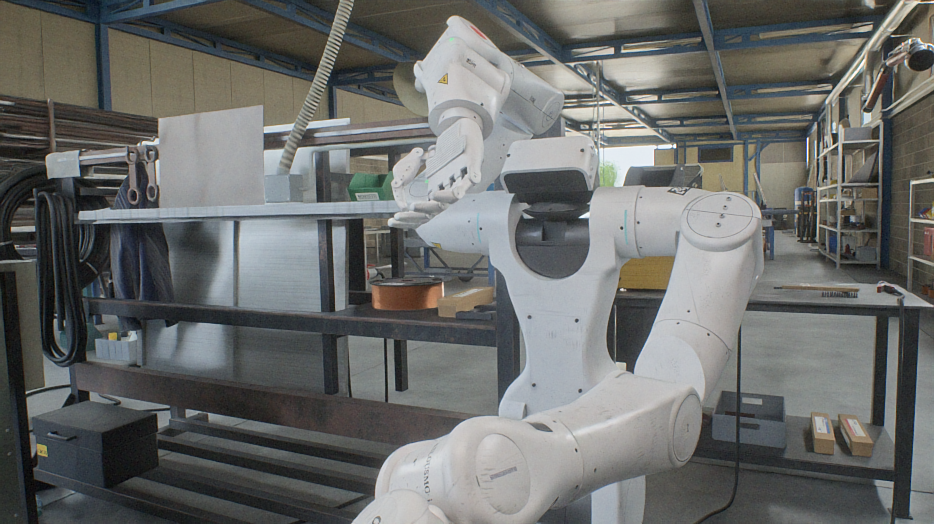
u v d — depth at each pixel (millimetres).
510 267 919
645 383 642
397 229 2750
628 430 561
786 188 28951
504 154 1062
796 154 28655
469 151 685
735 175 29860
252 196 2263
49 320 2854
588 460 506
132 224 2784
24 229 8528
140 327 2838
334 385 2347
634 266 2809
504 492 410
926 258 6965
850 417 2804
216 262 2892
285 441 3049
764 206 15530
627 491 913
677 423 615
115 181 10481
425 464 427
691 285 729
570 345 898
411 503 377
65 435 2607
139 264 2825
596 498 902
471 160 679
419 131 2026
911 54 7704
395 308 2311
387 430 2176
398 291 2304
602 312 898
